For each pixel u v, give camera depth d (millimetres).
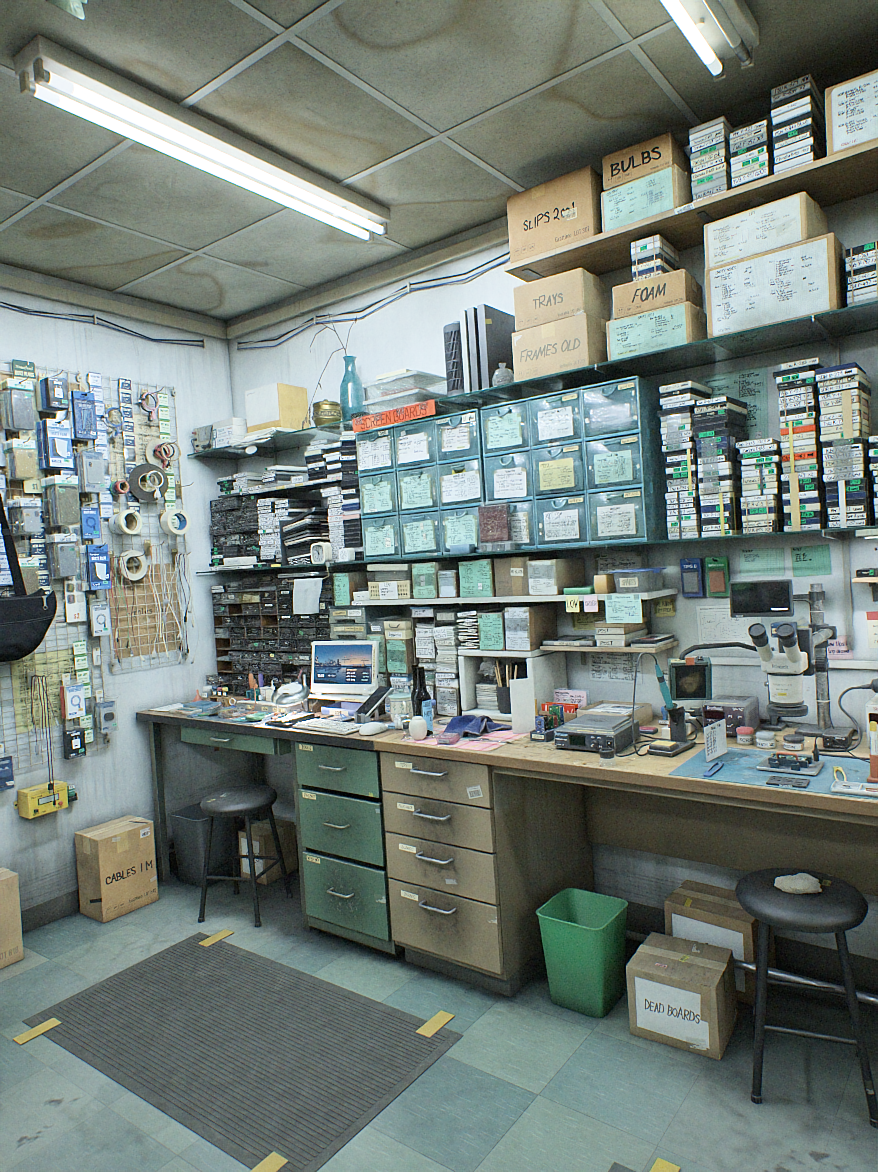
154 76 1978
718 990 2047
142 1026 2345
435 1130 1846
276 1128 1884
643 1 1822
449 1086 1993
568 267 2590
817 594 2248
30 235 2826
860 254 2002
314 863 2799
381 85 2068
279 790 3864
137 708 3435
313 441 3295
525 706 2512
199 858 3327
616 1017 2238
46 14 1747
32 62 1834
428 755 2420
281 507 3426
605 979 2235
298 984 2514
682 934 2382
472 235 2989
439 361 3118
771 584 2262
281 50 1907
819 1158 1700
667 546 2598
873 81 1936
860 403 2053
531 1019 2253
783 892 1920
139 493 3416
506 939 2347
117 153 2313
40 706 3102
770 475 2196
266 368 3738
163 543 3543
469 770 2348
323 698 3034
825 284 2018
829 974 2376
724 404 2236
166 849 3453
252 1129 1884
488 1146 1786
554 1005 2314
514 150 2439
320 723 2815
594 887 2840
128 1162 1815
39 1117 1989
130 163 2378
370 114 2196
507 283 2909
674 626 2600
